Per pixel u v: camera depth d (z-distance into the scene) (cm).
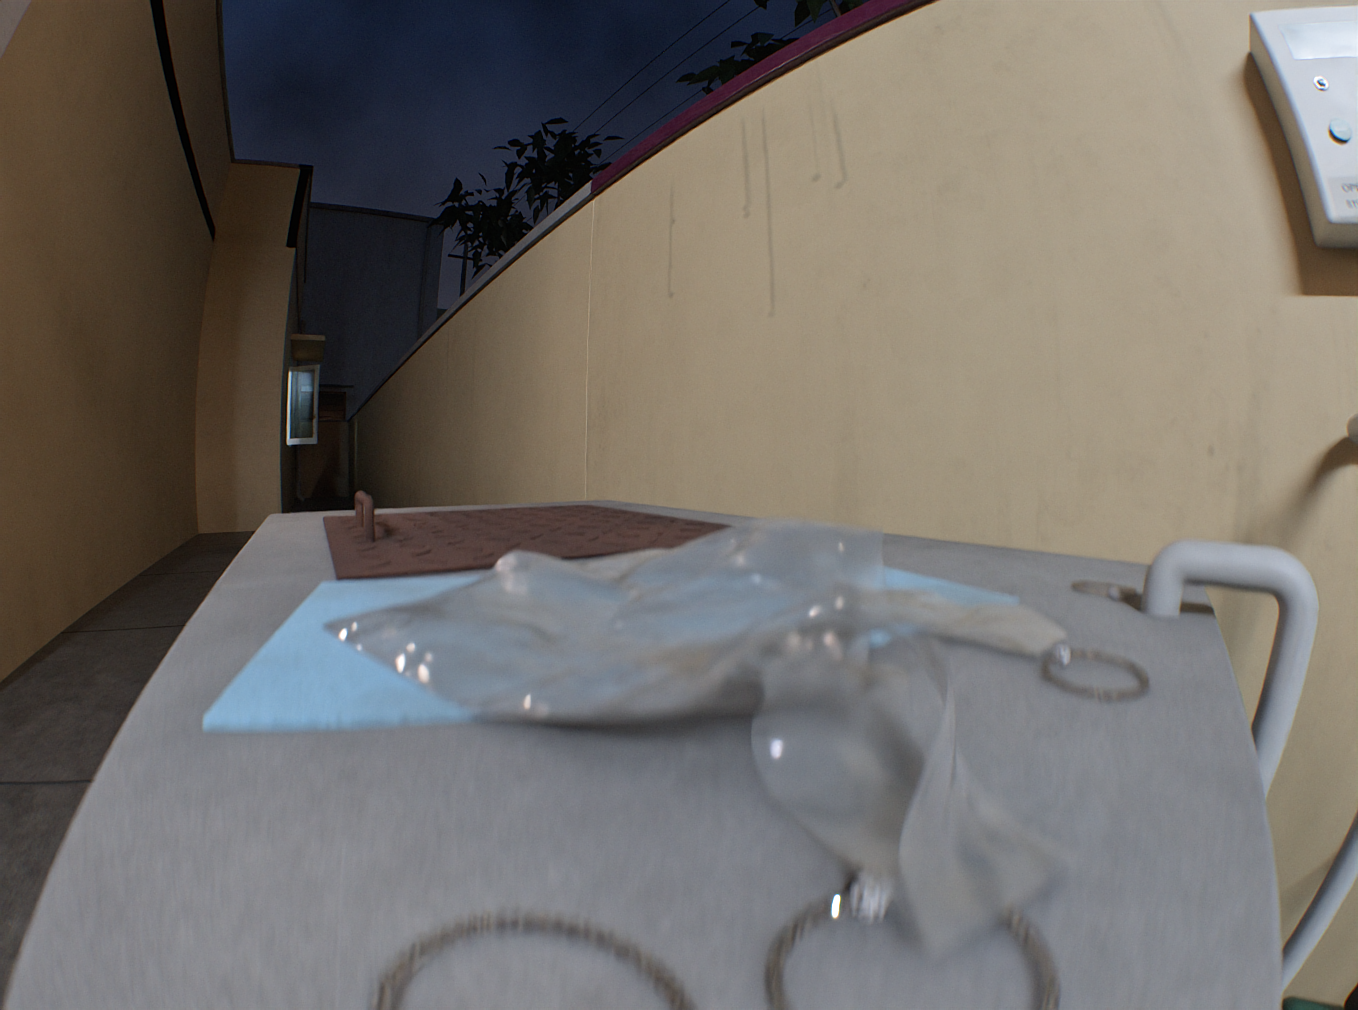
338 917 7.7
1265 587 19.7
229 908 6.9
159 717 13.4
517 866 10.5
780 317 88.0
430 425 297.6
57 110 71.9
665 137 107.6
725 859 11.0
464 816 12.2
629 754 16.2
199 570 248.9
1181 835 8.1
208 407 385.6
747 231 92.6
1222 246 33.2
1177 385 40.6
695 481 108.1
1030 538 56.6
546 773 14.8
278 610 28.5
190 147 228.4
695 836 12.0
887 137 66.7
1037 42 44.1
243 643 22.2
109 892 5.6
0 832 33.5
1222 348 35.6
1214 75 27.0
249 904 7.2
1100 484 49.2
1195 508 39.8
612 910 9.3
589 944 8.3
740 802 13.5
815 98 76.1
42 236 90.5
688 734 17.6
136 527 223.3
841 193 75.2
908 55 60.4
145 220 187.9
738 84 87.8
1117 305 45.2
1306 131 18.0
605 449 135.6
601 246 134.9
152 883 6.5
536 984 7.1
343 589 33.9
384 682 19.6
